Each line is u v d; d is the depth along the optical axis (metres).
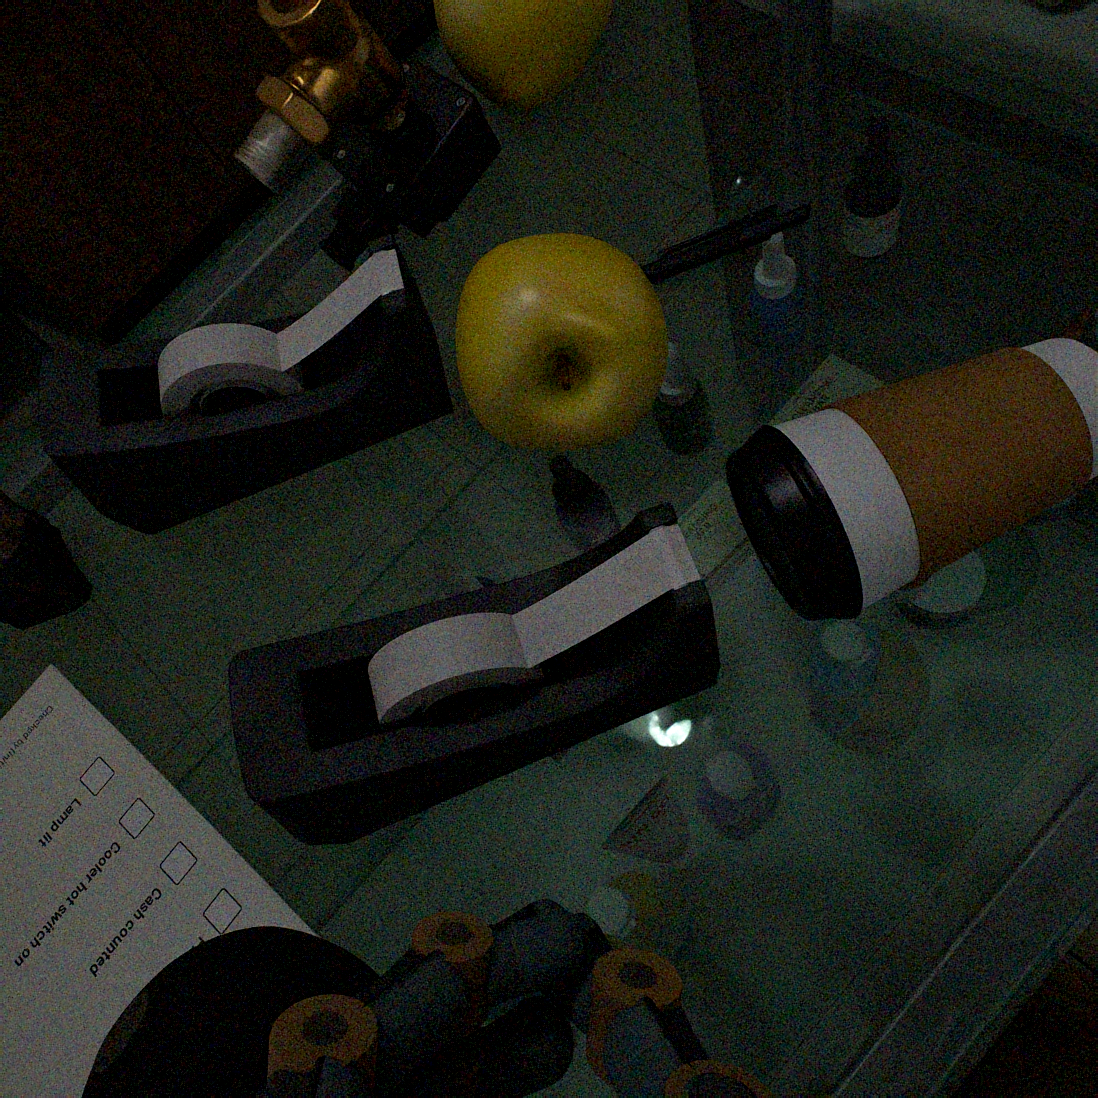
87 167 1.608
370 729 0.327
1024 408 0.282
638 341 0.323
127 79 1.573
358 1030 0.138
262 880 0.345
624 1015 0.161
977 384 0.287
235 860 0.350
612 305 0.318
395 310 0.346
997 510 0.284
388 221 0.433
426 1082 0.156
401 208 0.417
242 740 0.296
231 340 0.369
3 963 0.360
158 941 0.347
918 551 0.284
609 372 0.326
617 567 0.290
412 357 0.364
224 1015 0.248
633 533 0.297
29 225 1.599
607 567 0.292
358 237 0.432
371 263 0.357
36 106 1.508
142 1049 0.250
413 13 1.861
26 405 1.897
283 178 0.385
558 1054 0.170
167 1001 0.259
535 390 0.334
